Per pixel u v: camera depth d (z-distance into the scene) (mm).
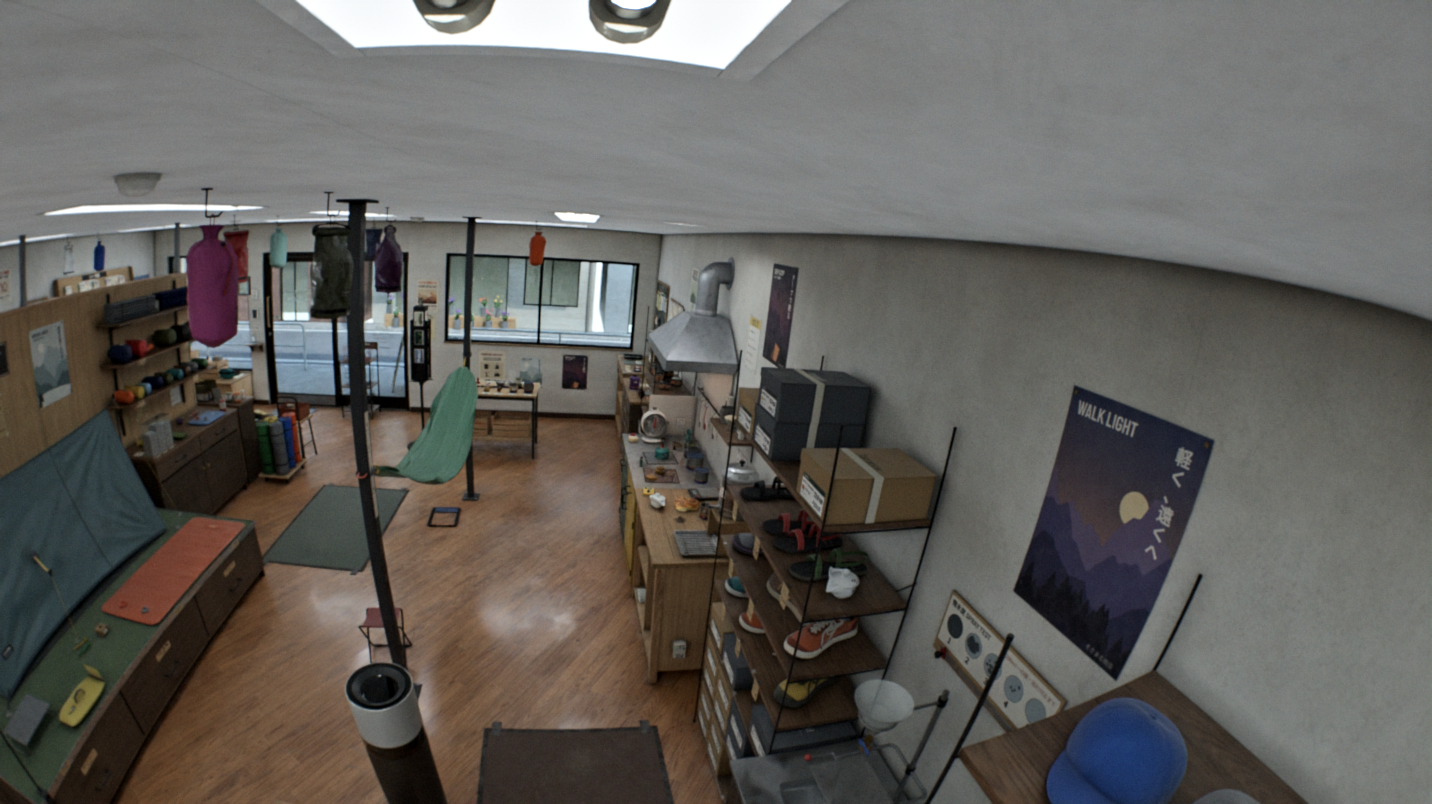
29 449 1722
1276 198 263
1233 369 672
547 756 2328
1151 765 452
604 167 879
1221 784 456
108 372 2575
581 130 569
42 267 3054
